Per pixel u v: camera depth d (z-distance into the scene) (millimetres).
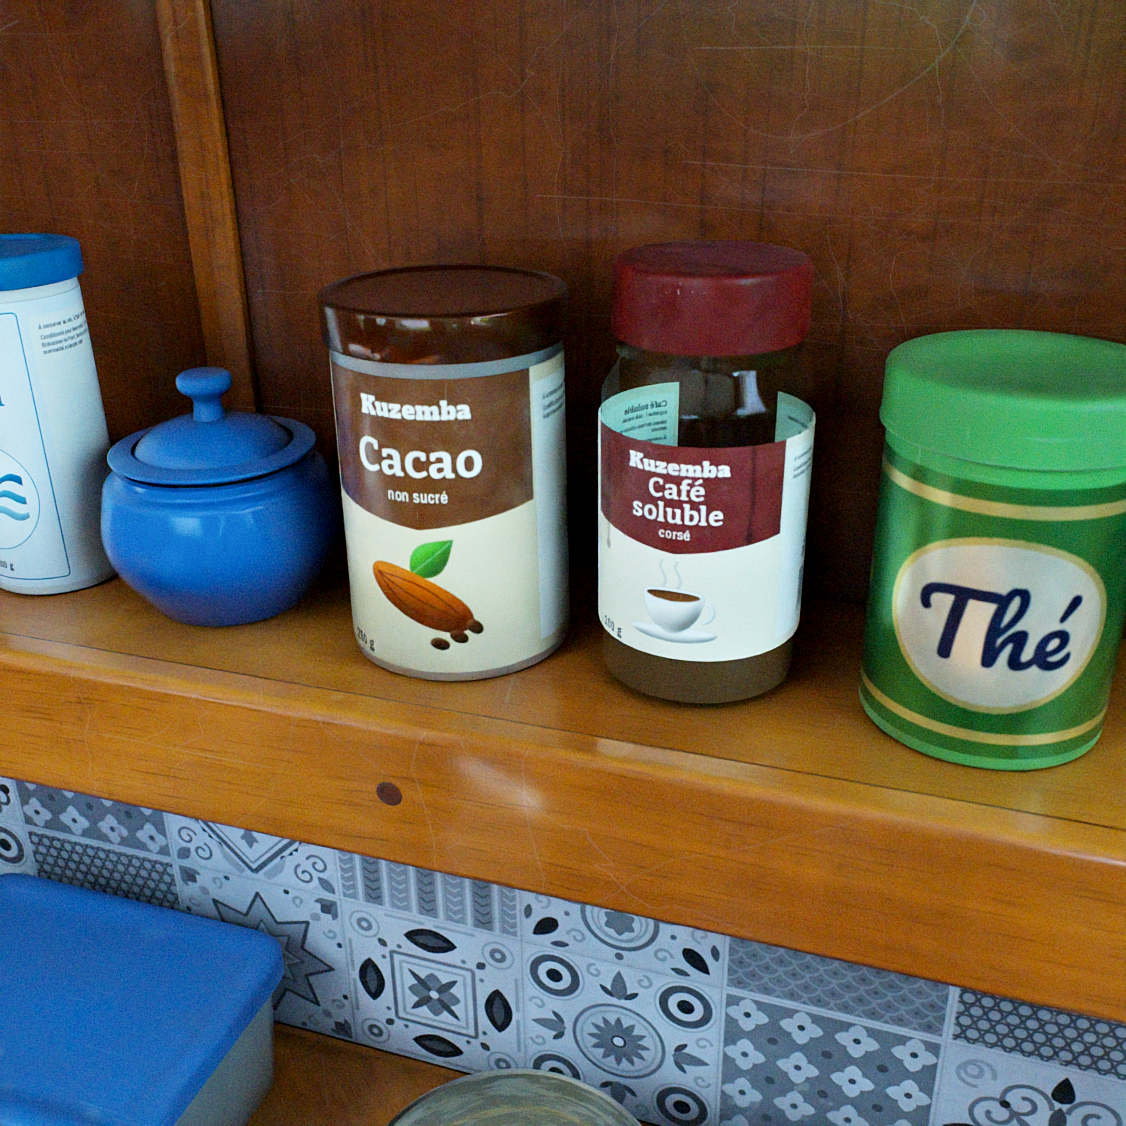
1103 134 398
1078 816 363
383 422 401
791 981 586
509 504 415
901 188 424
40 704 443
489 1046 676
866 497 474
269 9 472
